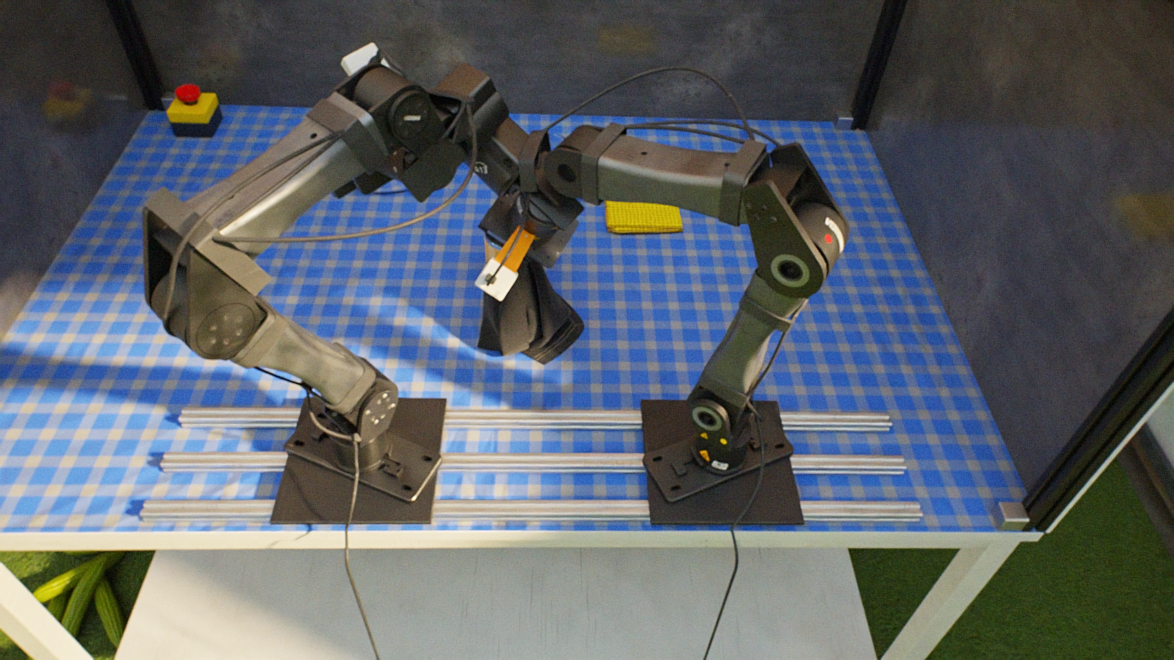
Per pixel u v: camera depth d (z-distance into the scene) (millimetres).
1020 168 1125
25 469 1052
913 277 1384
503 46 1566
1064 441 1021
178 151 1528
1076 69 1009
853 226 1471
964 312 1269
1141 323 892
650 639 1569
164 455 1052
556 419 1119
